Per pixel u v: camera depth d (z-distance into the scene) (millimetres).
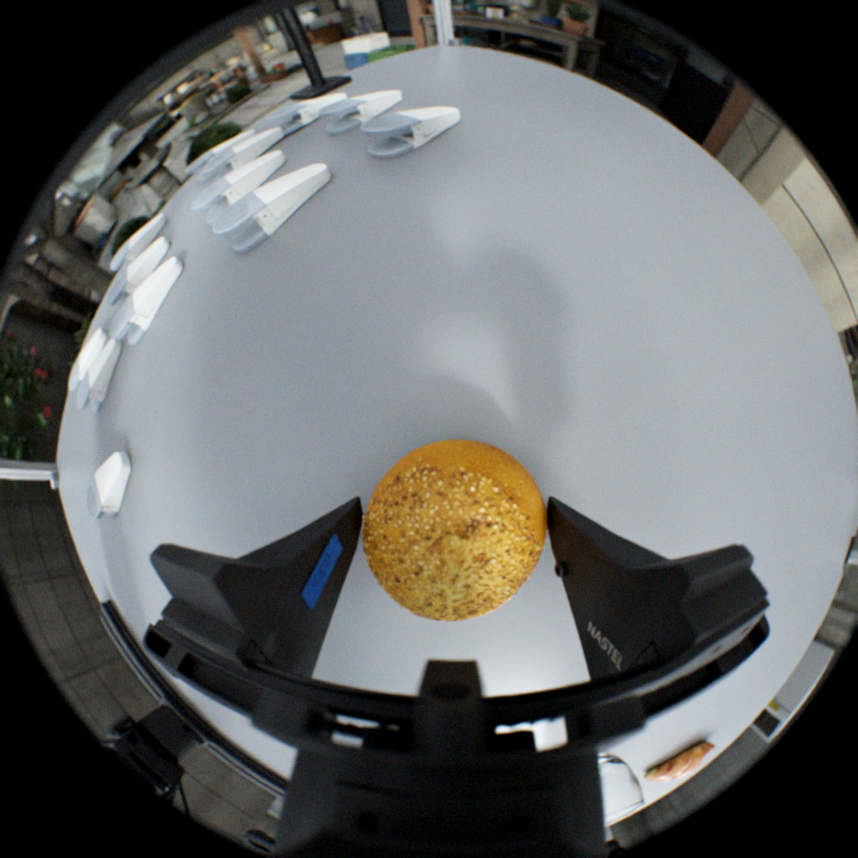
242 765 103
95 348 157
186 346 153
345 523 105
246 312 150
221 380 148
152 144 461
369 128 128
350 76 167
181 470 146
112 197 1674
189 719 114
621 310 135
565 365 135
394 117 131
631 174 142
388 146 149
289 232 153
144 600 143
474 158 149
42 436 489
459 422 137
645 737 104
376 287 145
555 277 139
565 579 97
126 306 138
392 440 138
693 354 130
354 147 158
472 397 137
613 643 61
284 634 64
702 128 707
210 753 317
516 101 156
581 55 927
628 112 150
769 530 114
